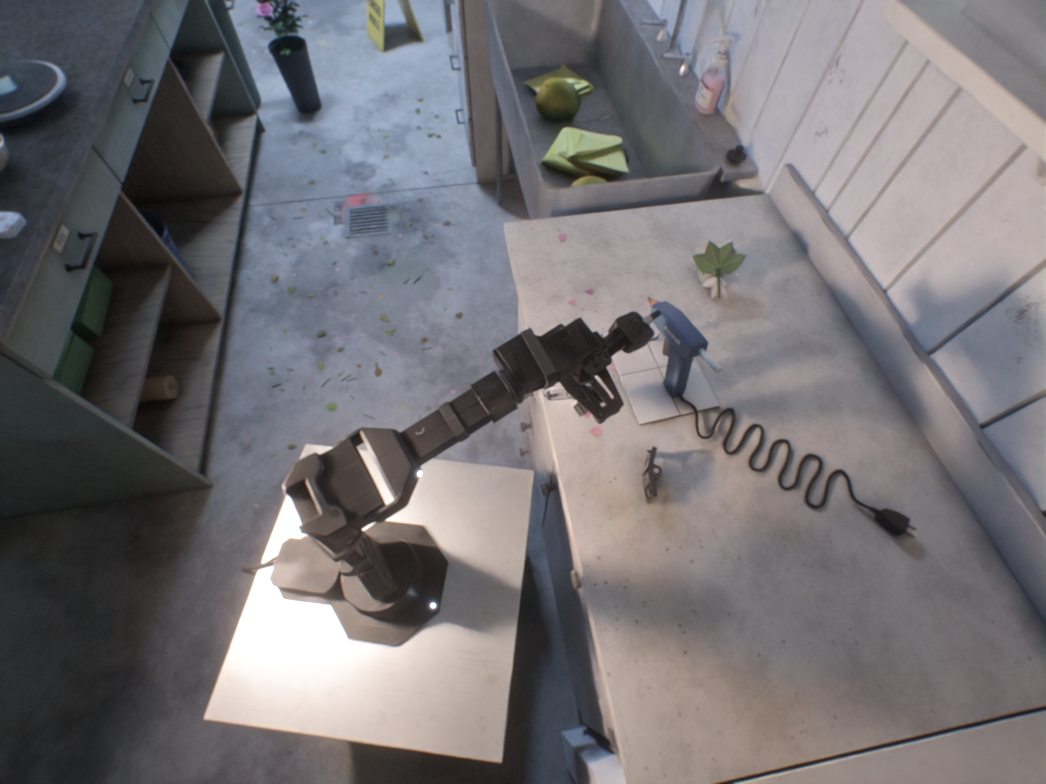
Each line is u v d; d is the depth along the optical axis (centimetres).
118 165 141.8
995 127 69.0
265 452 177.3
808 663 66.9
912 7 56.8
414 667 82.3
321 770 131.4
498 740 77.4
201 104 214.9
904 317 87.6
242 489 170.2
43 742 133.6
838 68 93.9
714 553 74.1
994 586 72.2
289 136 272.6
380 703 79.7
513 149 161.1
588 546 74.4
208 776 130.4
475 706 79.6
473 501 96.8
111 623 148.6
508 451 178.7
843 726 63.3
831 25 94.1
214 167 219.2
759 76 116.6
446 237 234.0
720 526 76.2
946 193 77.1
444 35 331.7
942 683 65.9
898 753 61.9
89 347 146.8
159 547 160.0
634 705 64.2
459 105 290.0
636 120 163.0
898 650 67.8
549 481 119.4
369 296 214.9
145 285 162.1
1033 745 62.5
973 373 76.9
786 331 95.6
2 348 98.8
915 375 84.3
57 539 160.9
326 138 272.1
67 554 158.5
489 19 162.2
